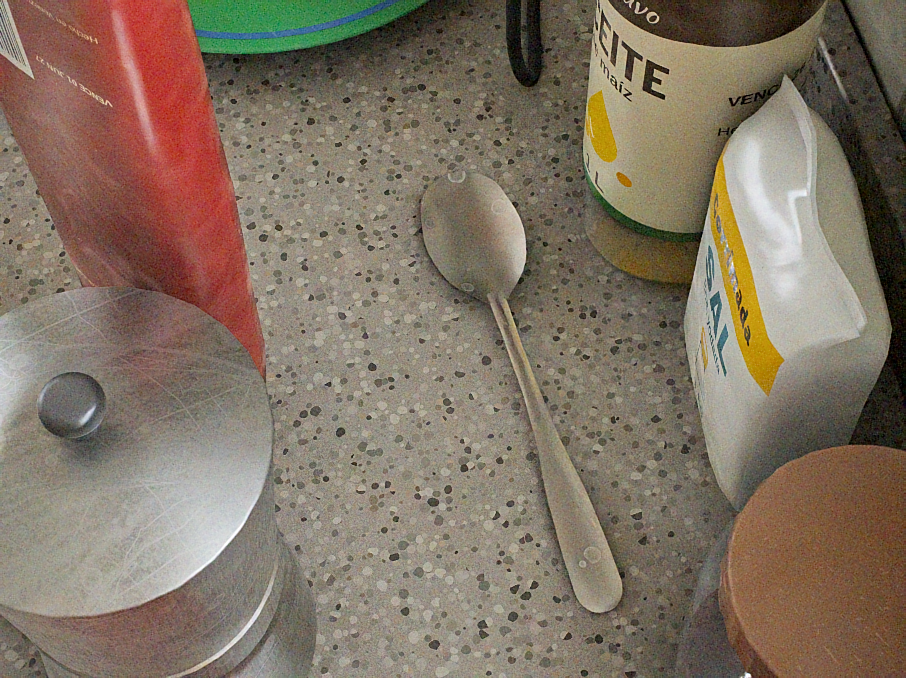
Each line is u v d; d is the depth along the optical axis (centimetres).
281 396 63.8
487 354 64.6
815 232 50.1
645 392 63.6
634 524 60.9
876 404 63.2
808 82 66.8
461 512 61.3
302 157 69.5
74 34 41.6
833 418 54.1
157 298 46.9
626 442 62.6
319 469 62.2
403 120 70.4
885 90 63.5
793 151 52.5
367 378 64.1
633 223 62.6
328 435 62.9
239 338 56.2
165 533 43.0
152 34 41.7
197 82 44.6
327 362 64.5
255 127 70.3
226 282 52.8
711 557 60.2
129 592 42.5
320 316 65.6
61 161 49.3
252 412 45.0
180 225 48.5
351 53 72.2
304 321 65.5
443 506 61.4
